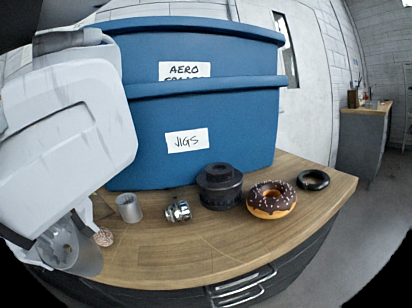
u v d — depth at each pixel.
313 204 0.199
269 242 0.151
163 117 0.322
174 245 0.169
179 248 0.162
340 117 1.250
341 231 0.526
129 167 0.320
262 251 0.137
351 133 1.091
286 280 0.220
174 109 0.325
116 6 0.698
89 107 0.058
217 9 0.859
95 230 0.067
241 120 0.363
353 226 0.482
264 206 0.203
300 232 0.148
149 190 0.346
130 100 0.301
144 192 0.335
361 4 1.139
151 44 0.306
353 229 0.453
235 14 0.891
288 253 0.173
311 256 0.226
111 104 0.070
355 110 1.022
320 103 1.135
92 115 0.062
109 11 0.690
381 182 0.653
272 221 0.196
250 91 0.357
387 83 1.138
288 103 1.022
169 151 0.335
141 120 0.312
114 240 0.158
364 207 0.572
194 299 0.131
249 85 0.330
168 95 0.317
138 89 0.282
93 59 0.055
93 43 0.061
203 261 0.135
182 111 0.329
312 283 0.235
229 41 0.341
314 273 0.310
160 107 0.317
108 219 0.211
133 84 0.283
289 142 1.044
